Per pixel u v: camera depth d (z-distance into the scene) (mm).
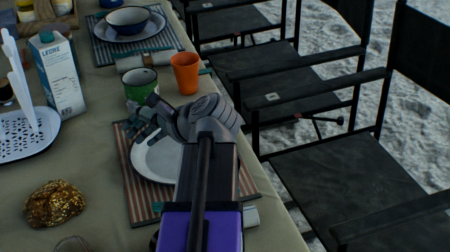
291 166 1543
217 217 599
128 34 1626
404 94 2593
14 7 1875
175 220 599
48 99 1304
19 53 1597
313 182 1486
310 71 1956
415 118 2434
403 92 2607
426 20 1375
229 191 643
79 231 1012
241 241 591
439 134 2333
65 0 1694
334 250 1289
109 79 1452
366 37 1657
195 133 753
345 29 3168
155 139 1005
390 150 2263
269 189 1077
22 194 1102
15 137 1236
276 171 1528
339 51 1665
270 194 1066
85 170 1153
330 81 1529
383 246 1293
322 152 1587
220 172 671
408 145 2283
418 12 1392
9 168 1170
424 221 1351
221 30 2257
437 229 1327
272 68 1603
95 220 1033
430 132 2347
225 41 3121
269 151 2297
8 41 1138
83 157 1188
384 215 1107
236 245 567
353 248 1293
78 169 1156
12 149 1200
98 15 1767
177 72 1322
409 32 1446
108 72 1482
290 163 1553
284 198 2061
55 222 1019
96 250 972
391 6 3389
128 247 973
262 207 1039
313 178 1499
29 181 1133
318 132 2108
